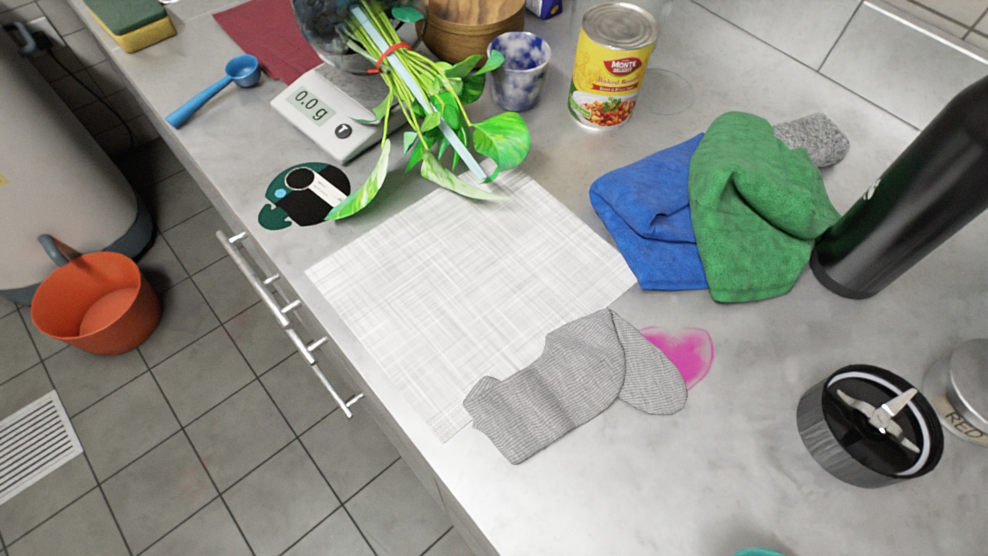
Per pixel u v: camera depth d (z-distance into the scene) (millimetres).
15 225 1231
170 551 1155
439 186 536
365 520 1195
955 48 529
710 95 617
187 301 1476
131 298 1471
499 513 378
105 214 1376
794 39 642
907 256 414
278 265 483
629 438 408
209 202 1660
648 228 465
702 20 694
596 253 495
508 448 387
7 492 1208
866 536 375
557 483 389
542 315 460
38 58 1438
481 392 402
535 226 510
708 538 372
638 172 504
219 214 1636
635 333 448
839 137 542
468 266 484
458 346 443
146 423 1298
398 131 576
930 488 393
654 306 469
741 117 545
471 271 482
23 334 1414
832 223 490
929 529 378
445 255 490
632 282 479
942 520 382
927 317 469
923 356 449
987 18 512
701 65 645
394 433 859
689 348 448
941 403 411
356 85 570
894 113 603
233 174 539
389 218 513
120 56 632
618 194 485
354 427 1303
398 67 491
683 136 581
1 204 1181
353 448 1277
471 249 494
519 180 540
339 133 542
